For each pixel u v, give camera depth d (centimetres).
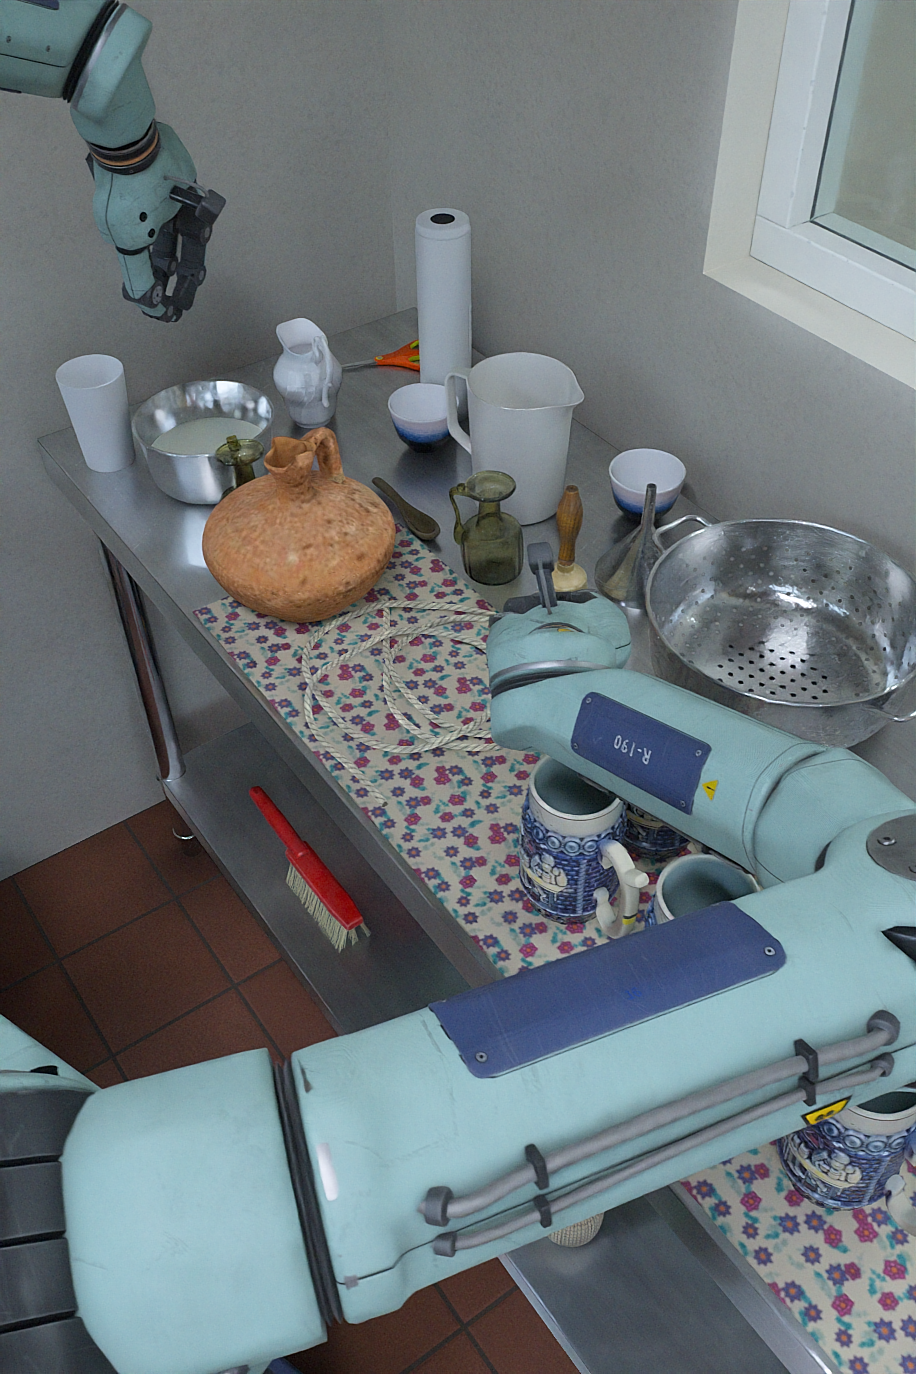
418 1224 42.4
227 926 198.8
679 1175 46.5
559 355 156.9
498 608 131.0
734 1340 136.2
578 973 48.0
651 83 124.8
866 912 49.6
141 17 95.5
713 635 125.5
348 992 167.3
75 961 194.5
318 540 120.6
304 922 175.3
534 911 103.6
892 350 118.8
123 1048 183.8
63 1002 189.4
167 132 109.0
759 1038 46.5
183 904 201.9
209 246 162.0
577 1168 44.3
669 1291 139.9
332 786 113.8
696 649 124.0
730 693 107.4
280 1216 40.7
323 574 119.8
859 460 123.1
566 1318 138.0
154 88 146.3
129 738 204.2
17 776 194.8
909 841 52.9
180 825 202.0
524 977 48.3
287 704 120.9
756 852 62.7
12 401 158.4
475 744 116.0
